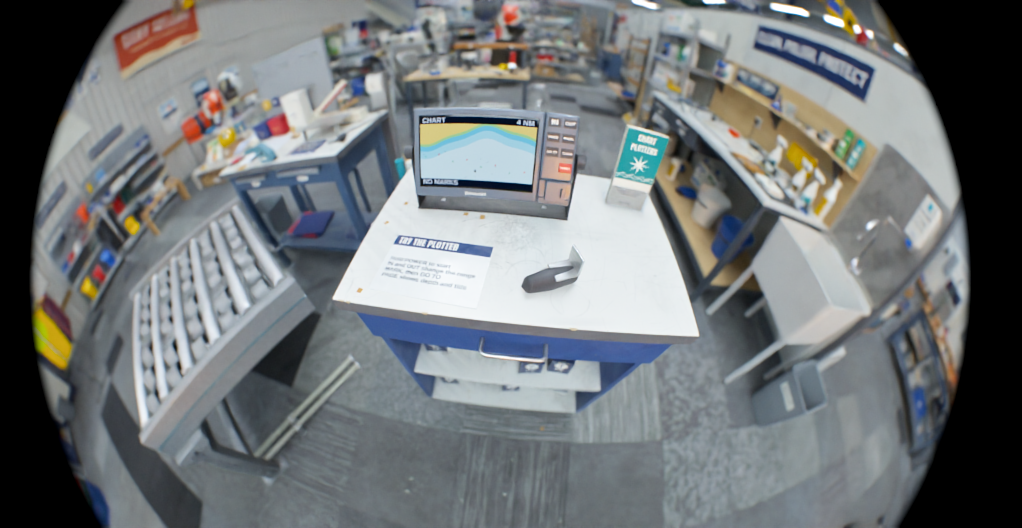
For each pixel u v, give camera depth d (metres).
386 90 1.254
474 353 0.956
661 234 0.602
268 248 0.928
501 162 0.524
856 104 0.425
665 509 0.873
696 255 1.604
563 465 1.062
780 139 1.076
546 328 0.453
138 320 0.523
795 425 0.988
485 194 0.563
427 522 0.880
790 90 0.925
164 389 0.408
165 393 0.403
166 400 0.391
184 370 0.473
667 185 2.134
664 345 0.515
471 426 1.177
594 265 0.533
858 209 0.613
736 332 1.465
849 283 0.664
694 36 1.505
